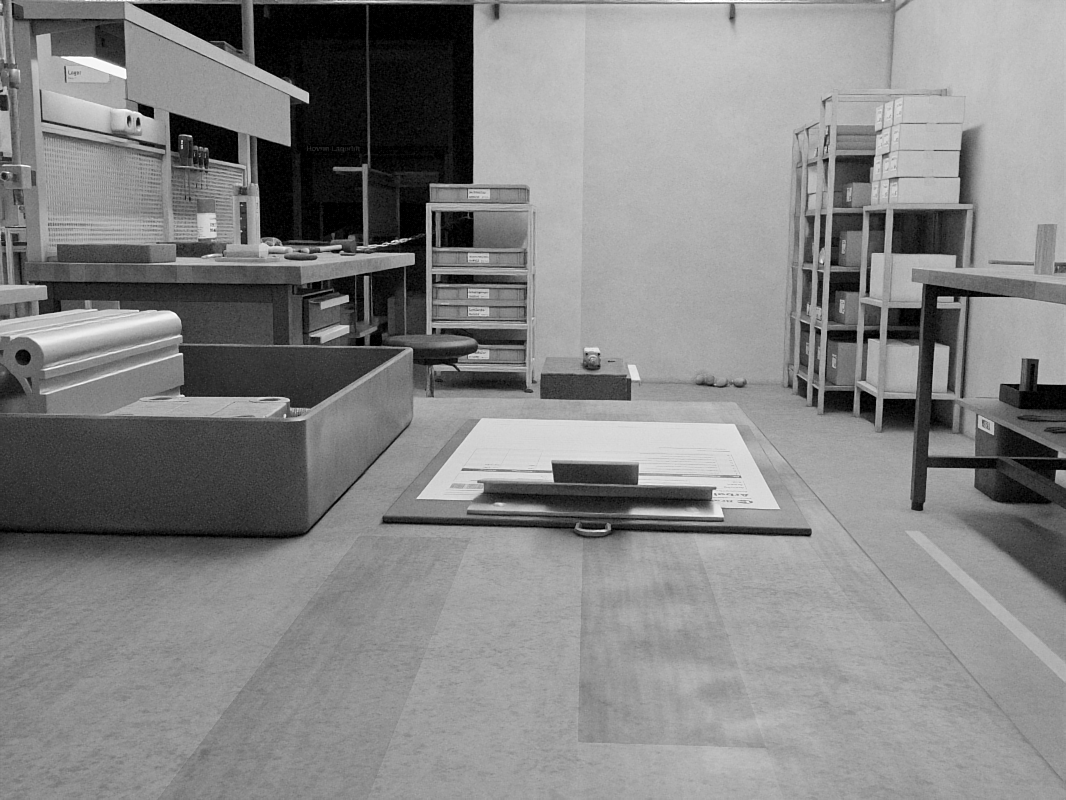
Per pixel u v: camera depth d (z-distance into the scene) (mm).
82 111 3348
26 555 401
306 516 427
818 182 6574
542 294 7715
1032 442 4314
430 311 7207
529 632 328
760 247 7598
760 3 7314
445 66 11914
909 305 5787
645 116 7514
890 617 344
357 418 516
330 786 236
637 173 7569
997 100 5448
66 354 490
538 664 304
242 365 686
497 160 7602
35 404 472
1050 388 4067
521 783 238
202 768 244
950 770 246
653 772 243
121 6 3004
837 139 6526
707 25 7413
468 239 13395
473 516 449
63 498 425
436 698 281
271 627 330
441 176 12443
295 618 338
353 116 12033
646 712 274
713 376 7620
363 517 458
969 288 3512
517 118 7557
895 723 269
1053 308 4749
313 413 434
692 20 7413
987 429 4443
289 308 3102
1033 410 3854
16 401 559
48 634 323
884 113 5979
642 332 7718
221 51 3784
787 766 247
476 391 7268
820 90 7436
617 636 325
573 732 263
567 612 345
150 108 13333
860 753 253
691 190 7568
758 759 250
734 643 321
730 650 315
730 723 268
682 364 7736
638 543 423
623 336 7728
